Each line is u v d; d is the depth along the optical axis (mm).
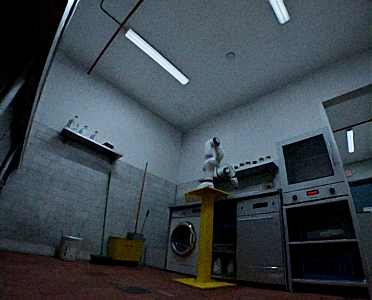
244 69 2761
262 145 2804
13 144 1273
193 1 1970
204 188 1936
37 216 1899
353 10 1796
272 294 1274
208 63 2734
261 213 1788
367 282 1040
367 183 4662
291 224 1856
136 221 2706
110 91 3179
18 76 577
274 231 1626
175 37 2396
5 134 922
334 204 1477
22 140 1289
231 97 3316
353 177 4895
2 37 555
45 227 1929
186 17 2145
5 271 966
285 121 2674
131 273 1796
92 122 2778
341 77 2277
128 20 2202
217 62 2703
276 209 1699
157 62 2777
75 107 2614
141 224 2947
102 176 2680
